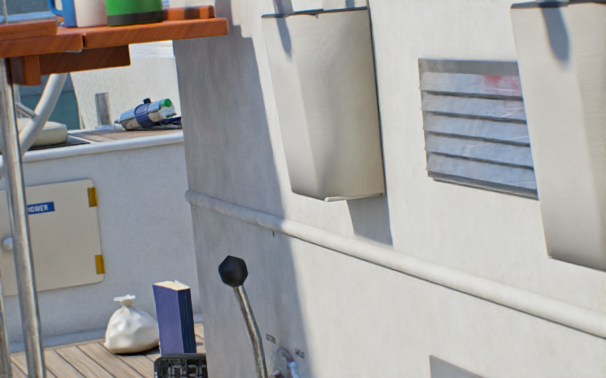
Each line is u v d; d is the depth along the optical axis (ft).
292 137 6.004
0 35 6.702
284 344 7.188
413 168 5.623
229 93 7.462
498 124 4.918
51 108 10.261
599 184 3.984
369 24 5.806
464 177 5.204
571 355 4.731
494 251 5.116
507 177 4.884
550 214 4.240
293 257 6.923
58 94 10.274
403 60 5.583
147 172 12.846
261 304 7.423
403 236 5.782
